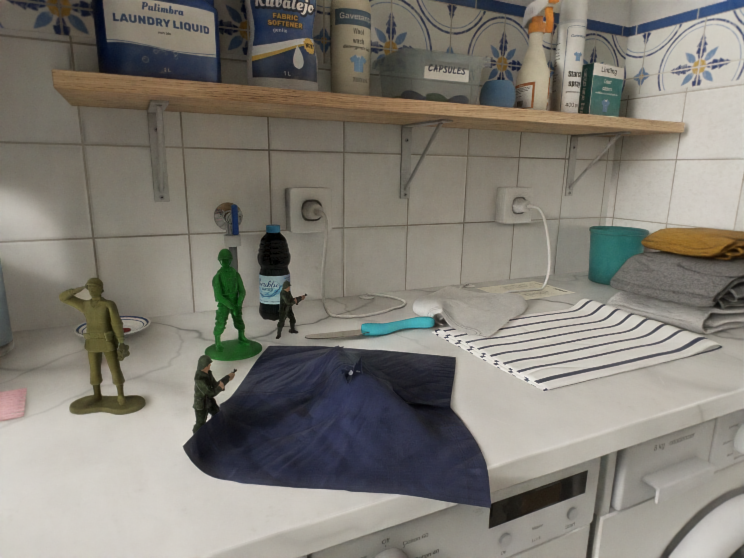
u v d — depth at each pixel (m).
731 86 1.035
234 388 0.600
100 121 0.787
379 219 1.040
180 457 0.457
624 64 1.250
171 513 0.383
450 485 0.423
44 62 0.740
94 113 0.781
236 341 0.752
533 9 0.989
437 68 0.849
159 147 0.761
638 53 1.214
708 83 1.075
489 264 1.195
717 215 1.082
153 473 0.432
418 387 0.606
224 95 0.673
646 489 0.670
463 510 0.523
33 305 0.800
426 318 0.832
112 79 0.614
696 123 1.105
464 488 0.423
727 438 0.737
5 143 0.740
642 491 0.667
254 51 0.749
